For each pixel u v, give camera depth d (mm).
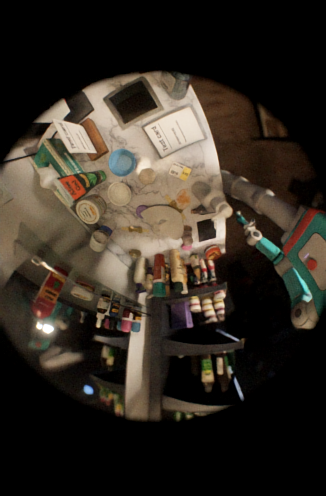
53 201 251
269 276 2411
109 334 285
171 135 199
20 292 111
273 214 245
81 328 213
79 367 140
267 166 726
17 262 129
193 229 446
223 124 542
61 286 176
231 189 449
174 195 342
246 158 741
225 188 506
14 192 122
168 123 174
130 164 263
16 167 109
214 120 532
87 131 160
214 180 292
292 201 933
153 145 227
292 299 170
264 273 2484
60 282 174
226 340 471
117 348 280
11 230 122
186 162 260
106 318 308
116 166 263
